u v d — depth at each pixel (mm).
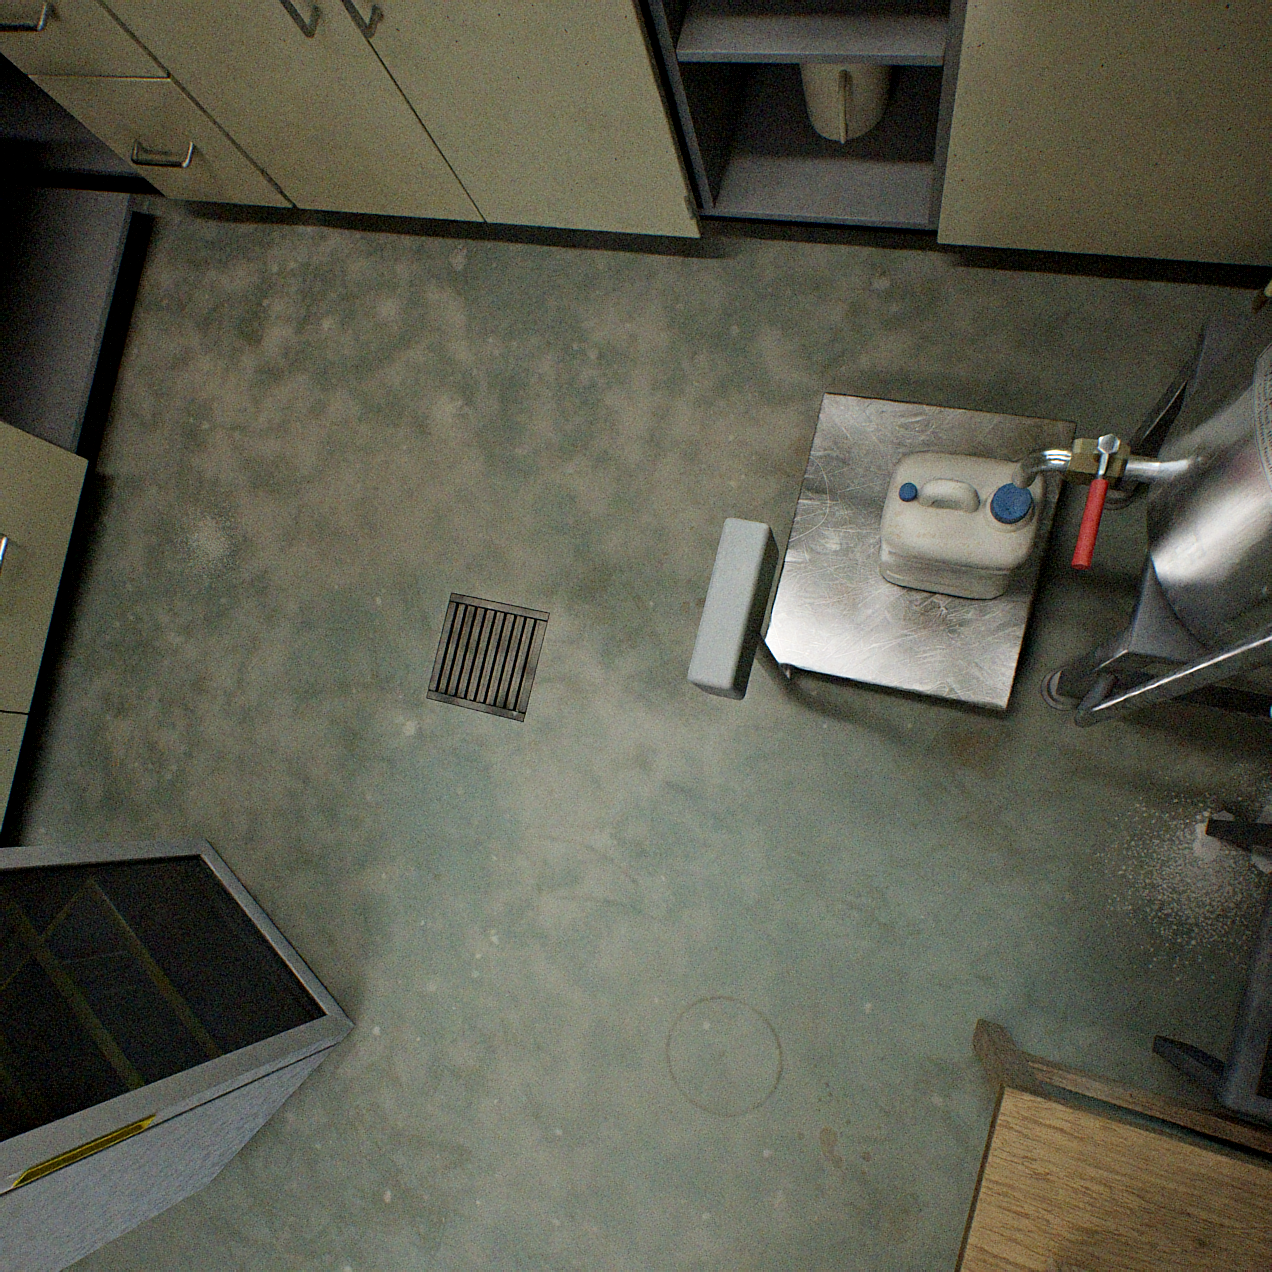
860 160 1442
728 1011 1535
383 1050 1710
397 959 1713
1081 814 1403
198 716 1873
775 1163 1499
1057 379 1450
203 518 1899
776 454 1569
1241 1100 1118
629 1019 1582
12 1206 1097
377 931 1728
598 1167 1581
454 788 1701
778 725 1540
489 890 1669
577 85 1236
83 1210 1315
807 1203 1481
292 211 1883
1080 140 1144
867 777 1495
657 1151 1554
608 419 1660
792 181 1471
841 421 1459
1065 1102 1025
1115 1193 994
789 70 1483
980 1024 1393
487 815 1679
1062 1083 1254
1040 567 1363
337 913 1755
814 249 1573
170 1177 1535
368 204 1676
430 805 1713
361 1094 1717
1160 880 1367
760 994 1522
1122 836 1385
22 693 1841
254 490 1868
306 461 1837
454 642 1721
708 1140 1531
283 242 1885
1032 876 1417
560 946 1625
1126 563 1406
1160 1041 1334
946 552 1192
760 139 1490
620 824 1607
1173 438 905
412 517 1761
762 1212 1500
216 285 1926
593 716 1634
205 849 1803
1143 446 1212
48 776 1973
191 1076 1325
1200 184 1167
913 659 1406
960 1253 1050
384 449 1788
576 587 1658
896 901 1471
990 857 1435
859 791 1497
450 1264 1647
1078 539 908
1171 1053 1293
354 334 1823
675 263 1642
